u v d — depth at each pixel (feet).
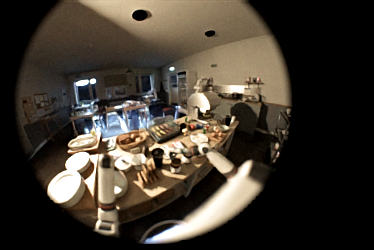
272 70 2.923
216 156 1.001
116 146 2.518
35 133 3.758
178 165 1.403
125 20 3.702
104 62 10.636
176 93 16.182
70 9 1.658
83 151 1.759
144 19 3.703
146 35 5.748
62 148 4.771
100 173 0.838
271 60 2.784
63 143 5.456
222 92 7.912
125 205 0.839
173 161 1.499
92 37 4.499
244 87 5.581
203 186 2.460
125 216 1.208
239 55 5.280
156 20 4.009
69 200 0.482
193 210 1.598
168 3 2.643
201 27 4.368
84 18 2.579
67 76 11.395
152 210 1.506
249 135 4.496
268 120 3.653
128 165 1.542
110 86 15.471
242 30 3.274
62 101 9.504
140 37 5.967
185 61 12.158
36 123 4.142
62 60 5.962
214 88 8.779
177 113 12.580
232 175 0.746
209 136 2.408
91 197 0.756
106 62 10.827
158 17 3.733
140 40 6.470
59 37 2.958
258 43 3.303
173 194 1.930
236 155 3.405
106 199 0.620
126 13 3.146
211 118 3.919
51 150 4.129
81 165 1.247
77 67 9.531
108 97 16.189
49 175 2.123
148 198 0.989
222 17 2.866
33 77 3.952
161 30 5.150
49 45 3.045
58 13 1.474
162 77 19.296
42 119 4.725
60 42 3.438
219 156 0.987
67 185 0.701
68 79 11.597
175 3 2.611
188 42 6.971
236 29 3.446
